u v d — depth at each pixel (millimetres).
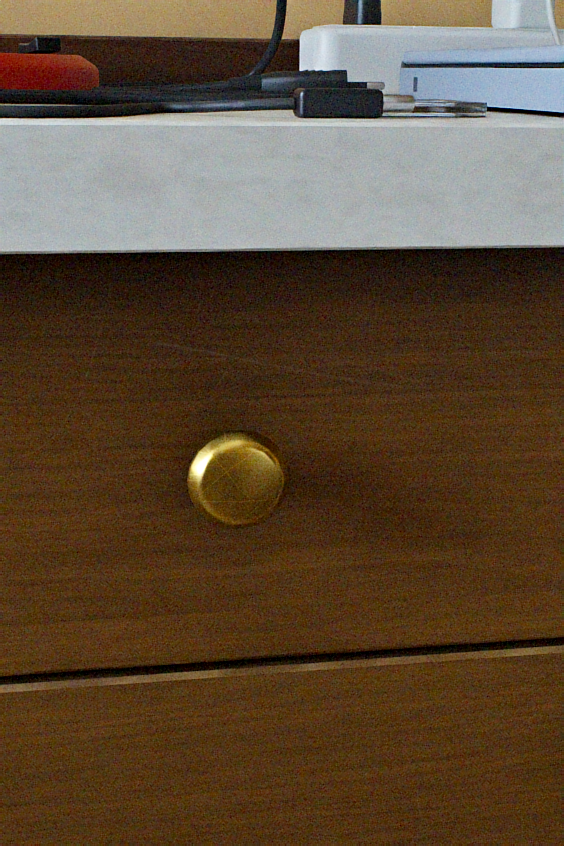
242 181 406
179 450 450
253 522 433
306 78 679
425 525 473
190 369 444
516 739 499
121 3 821
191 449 450
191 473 428
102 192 399
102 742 468
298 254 443
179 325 440
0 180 392
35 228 397
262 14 838
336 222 414
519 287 460
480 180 420
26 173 393
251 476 427
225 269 439
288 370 451
